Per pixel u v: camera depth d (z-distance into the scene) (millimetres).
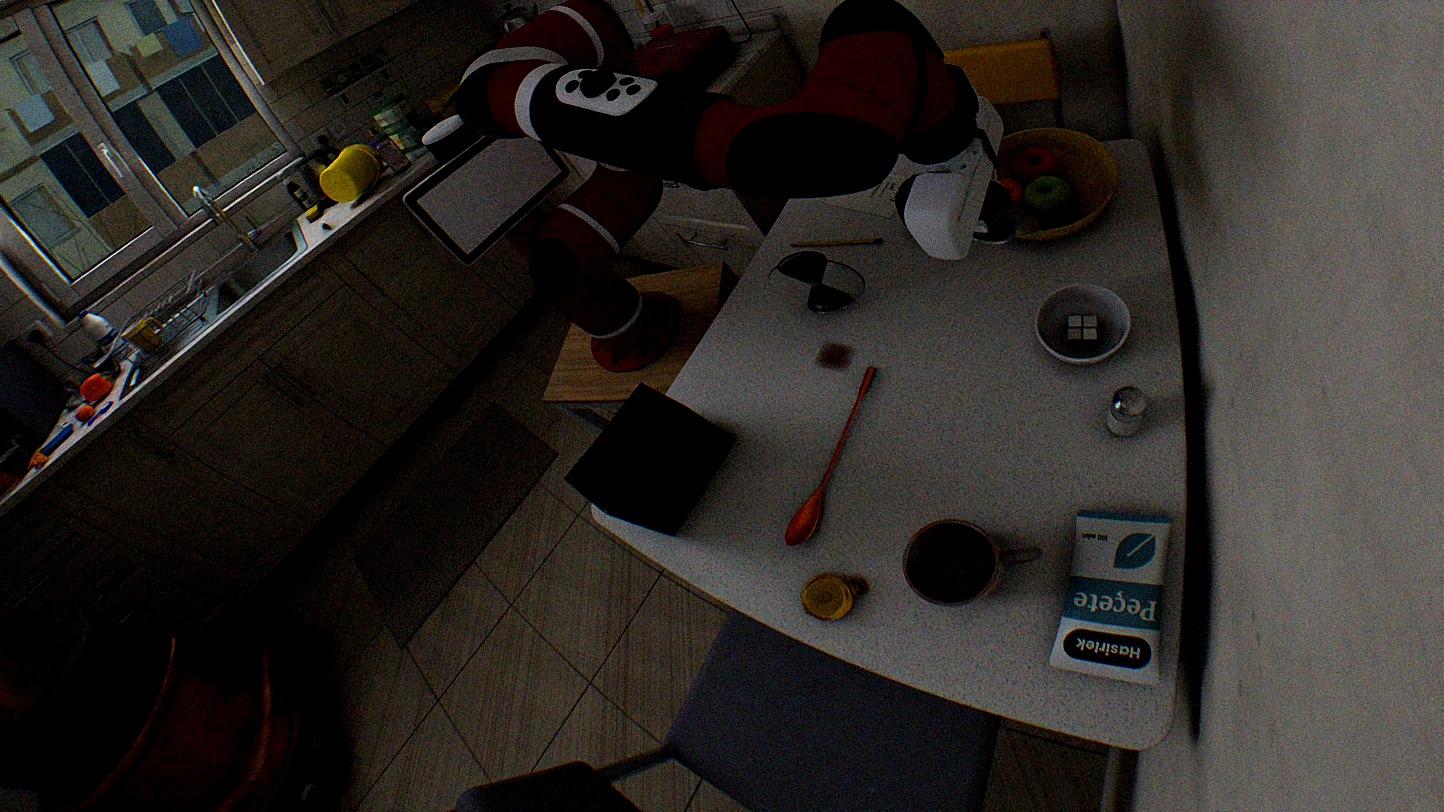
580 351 794
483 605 509
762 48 1355
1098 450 304
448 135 614
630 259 1863
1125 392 302
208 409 563
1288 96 192
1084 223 539
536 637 444
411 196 552
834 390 487
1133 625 131
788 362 549
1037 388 399
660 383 683
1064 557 218
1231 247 287
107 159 766
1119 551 191
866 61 345
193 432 496
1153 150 713
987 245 627
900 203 683
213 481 461
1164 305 419
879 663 170
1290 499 104
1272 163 215
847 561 276
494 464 957
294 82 1442
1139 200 577
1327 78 150
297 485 637
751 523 337
